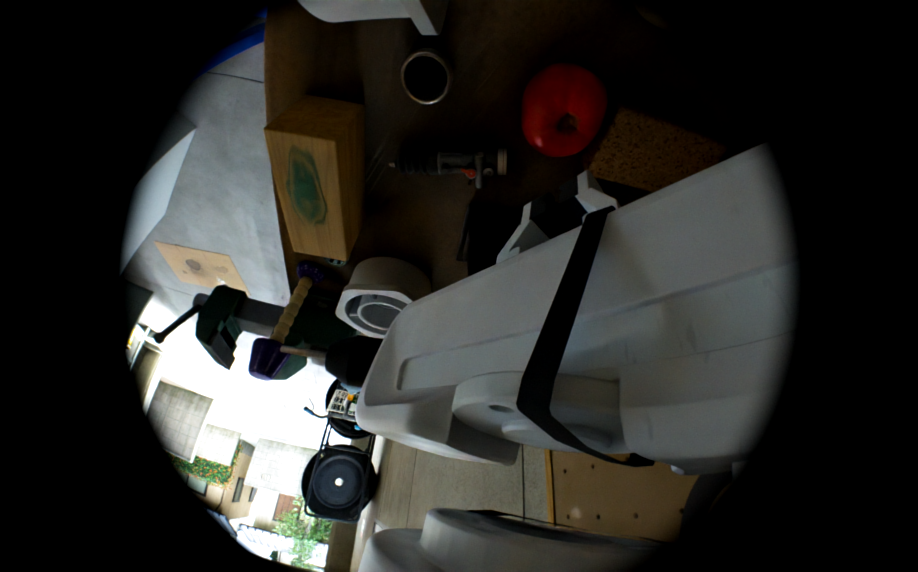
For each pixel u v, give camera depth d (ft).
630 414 0.186
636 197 0.970
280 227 1.192
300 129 0.654
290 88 0.764
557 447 0.292
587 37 0.632
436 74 0.731
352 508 6.514
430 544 0.191
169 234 5.250
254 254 5.578
